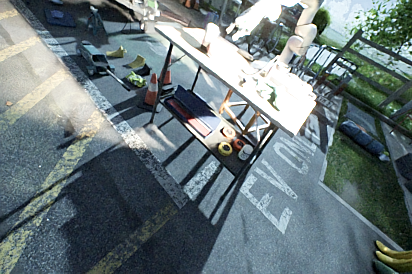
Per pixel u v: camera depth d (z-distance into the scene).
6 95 1.121
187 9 4.879
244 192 1.256
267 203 1.260
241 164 1.123
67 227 0.782
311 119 2.609
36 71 1.350
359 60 11.169
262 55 4.279
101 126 1.214
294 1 0.934
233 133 1.264
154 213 0.949
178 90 1.298
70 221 0.800
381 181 2.039
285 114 0.716
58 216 0.797
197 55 0.822
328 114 3.026
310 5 1.041
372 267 1.202
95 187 0.935
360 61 11.176
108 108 1.348
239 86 0.747
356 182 1.860
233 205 1.153
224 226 1.036
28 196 0.809
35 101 1.165
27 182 0.844
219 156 1.103
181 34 0.951
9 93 1.139
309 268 1.042
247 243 1.015
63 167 0.946
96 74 1.577
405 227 1.628
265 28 3.389
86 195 0.894
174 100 1.300
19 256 0.673
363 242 1.327
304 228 1.226
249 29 0.865
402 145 3.291
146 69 1.830
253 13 0.855
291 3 0.948
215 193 1.167
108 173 1.010
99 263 0.738
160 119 1.469
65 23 1.958
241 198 1.213
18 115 1.057
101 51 1.867
